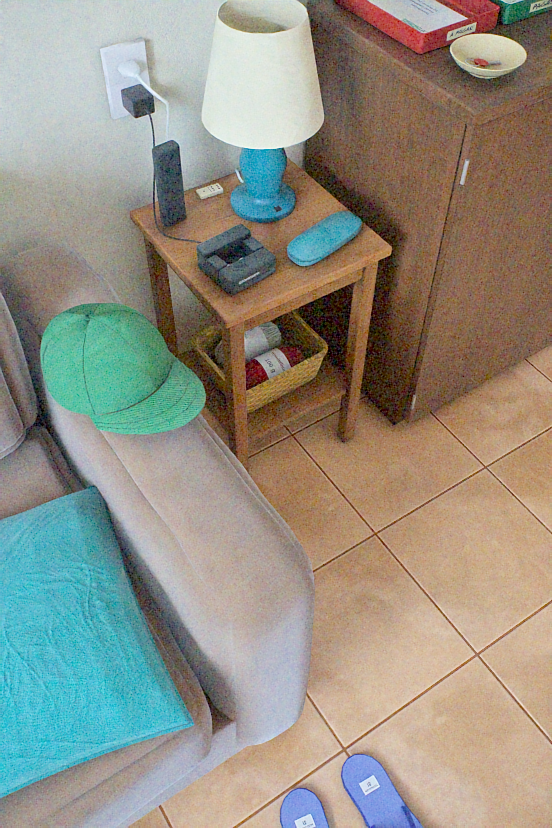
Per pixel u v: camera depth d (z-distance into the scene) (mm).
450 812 1349
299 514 1722
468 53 1269
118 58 1284
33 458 1280
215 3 1329
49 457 1292
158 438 1089
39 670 964
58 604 1020
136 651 1013
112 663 989
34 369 1275
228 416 1537
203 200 1486
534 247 1570
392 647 1533
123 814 1042
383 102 1366
